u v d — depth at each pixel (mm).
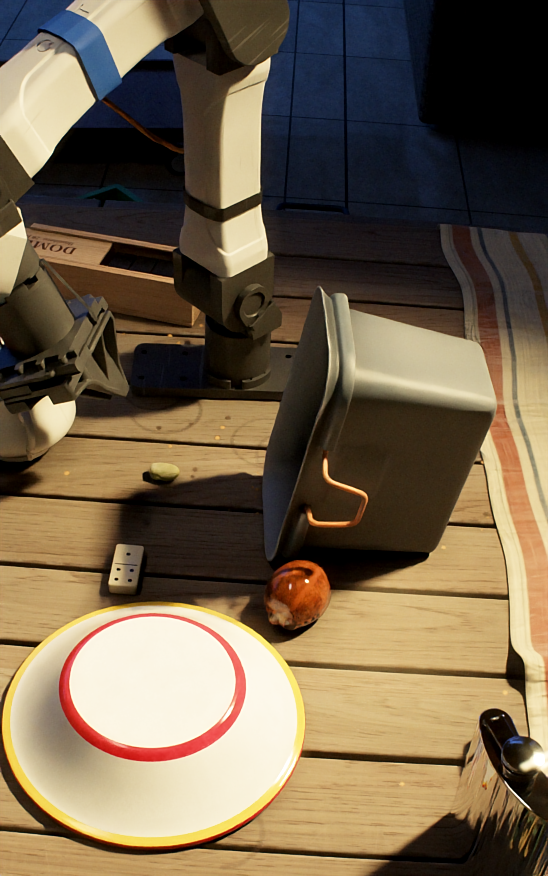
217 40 889
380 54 3641
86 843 795
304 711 879
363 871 788
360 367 886
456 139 3226
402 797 835
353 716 886
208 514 1039
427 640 944
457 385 907
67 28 818
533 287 1326
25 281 890
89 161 3042
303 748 863
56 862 783
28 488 1054
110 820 796
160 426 1122
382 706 894
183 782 801
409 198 2966
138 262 1258
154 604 949
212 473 1079
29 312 889
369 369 887
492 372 1204
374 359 899
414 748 866
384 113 3324
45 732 829
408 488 954
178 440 1112
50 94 817
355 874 786
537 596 980
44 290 893
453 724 883
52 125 831
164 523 1029
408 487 953
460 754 863
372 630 949
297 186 2985
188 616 913
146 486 1062
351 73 3521
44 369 898
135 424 1124
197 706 827
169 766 799
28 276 880
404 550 1000
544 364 1219
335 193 2967
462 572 1000
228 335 1116
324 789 838
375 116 3307
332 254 1358
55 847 791
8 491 1052
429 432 915
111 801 798
